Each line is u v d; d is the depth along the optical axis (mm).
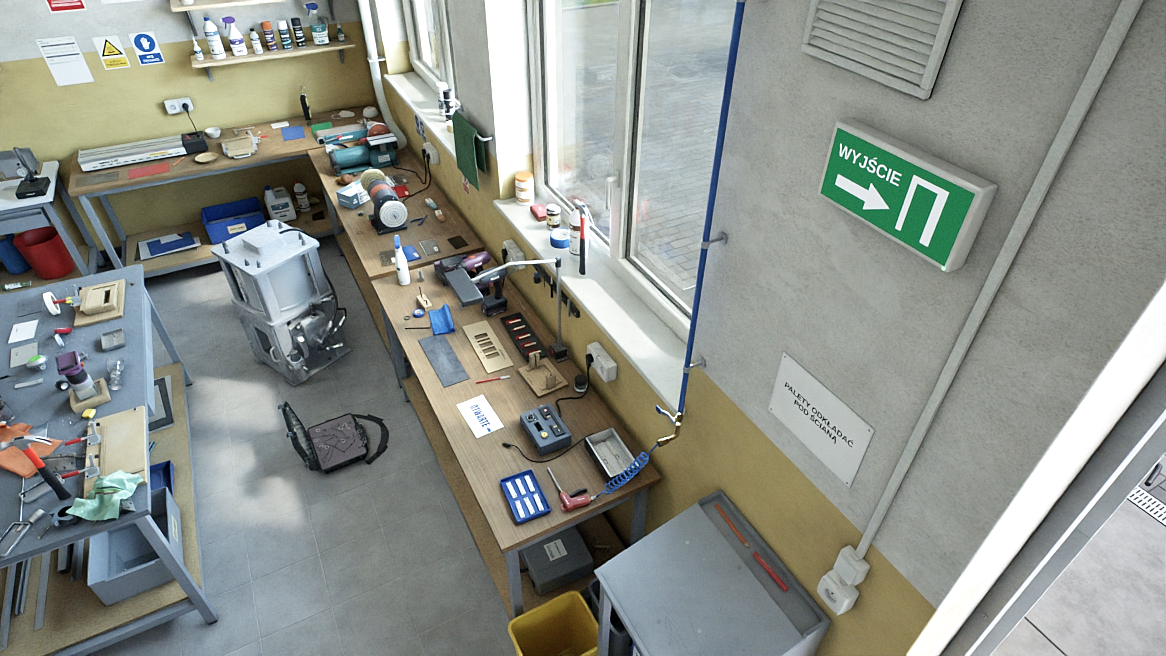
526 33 2908
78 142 4639
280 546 3245
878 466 1489
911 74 1129
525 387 2887
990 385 1178
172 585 2869
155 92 4691
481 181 3524
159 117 4788
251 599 3032
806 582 1885
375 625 2945
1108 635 2956
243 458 3665
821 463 1667
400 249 3365
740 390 1897
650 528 2827
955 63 1064
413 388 3827
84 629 2716
